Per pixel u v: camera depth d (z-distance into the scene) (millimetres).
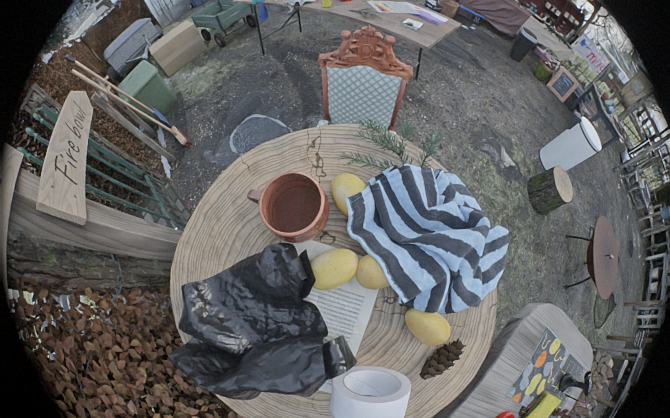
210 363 235
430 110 1622
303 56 1841
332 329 294
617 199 1377
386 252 277
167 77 1953
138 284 512
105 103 673
